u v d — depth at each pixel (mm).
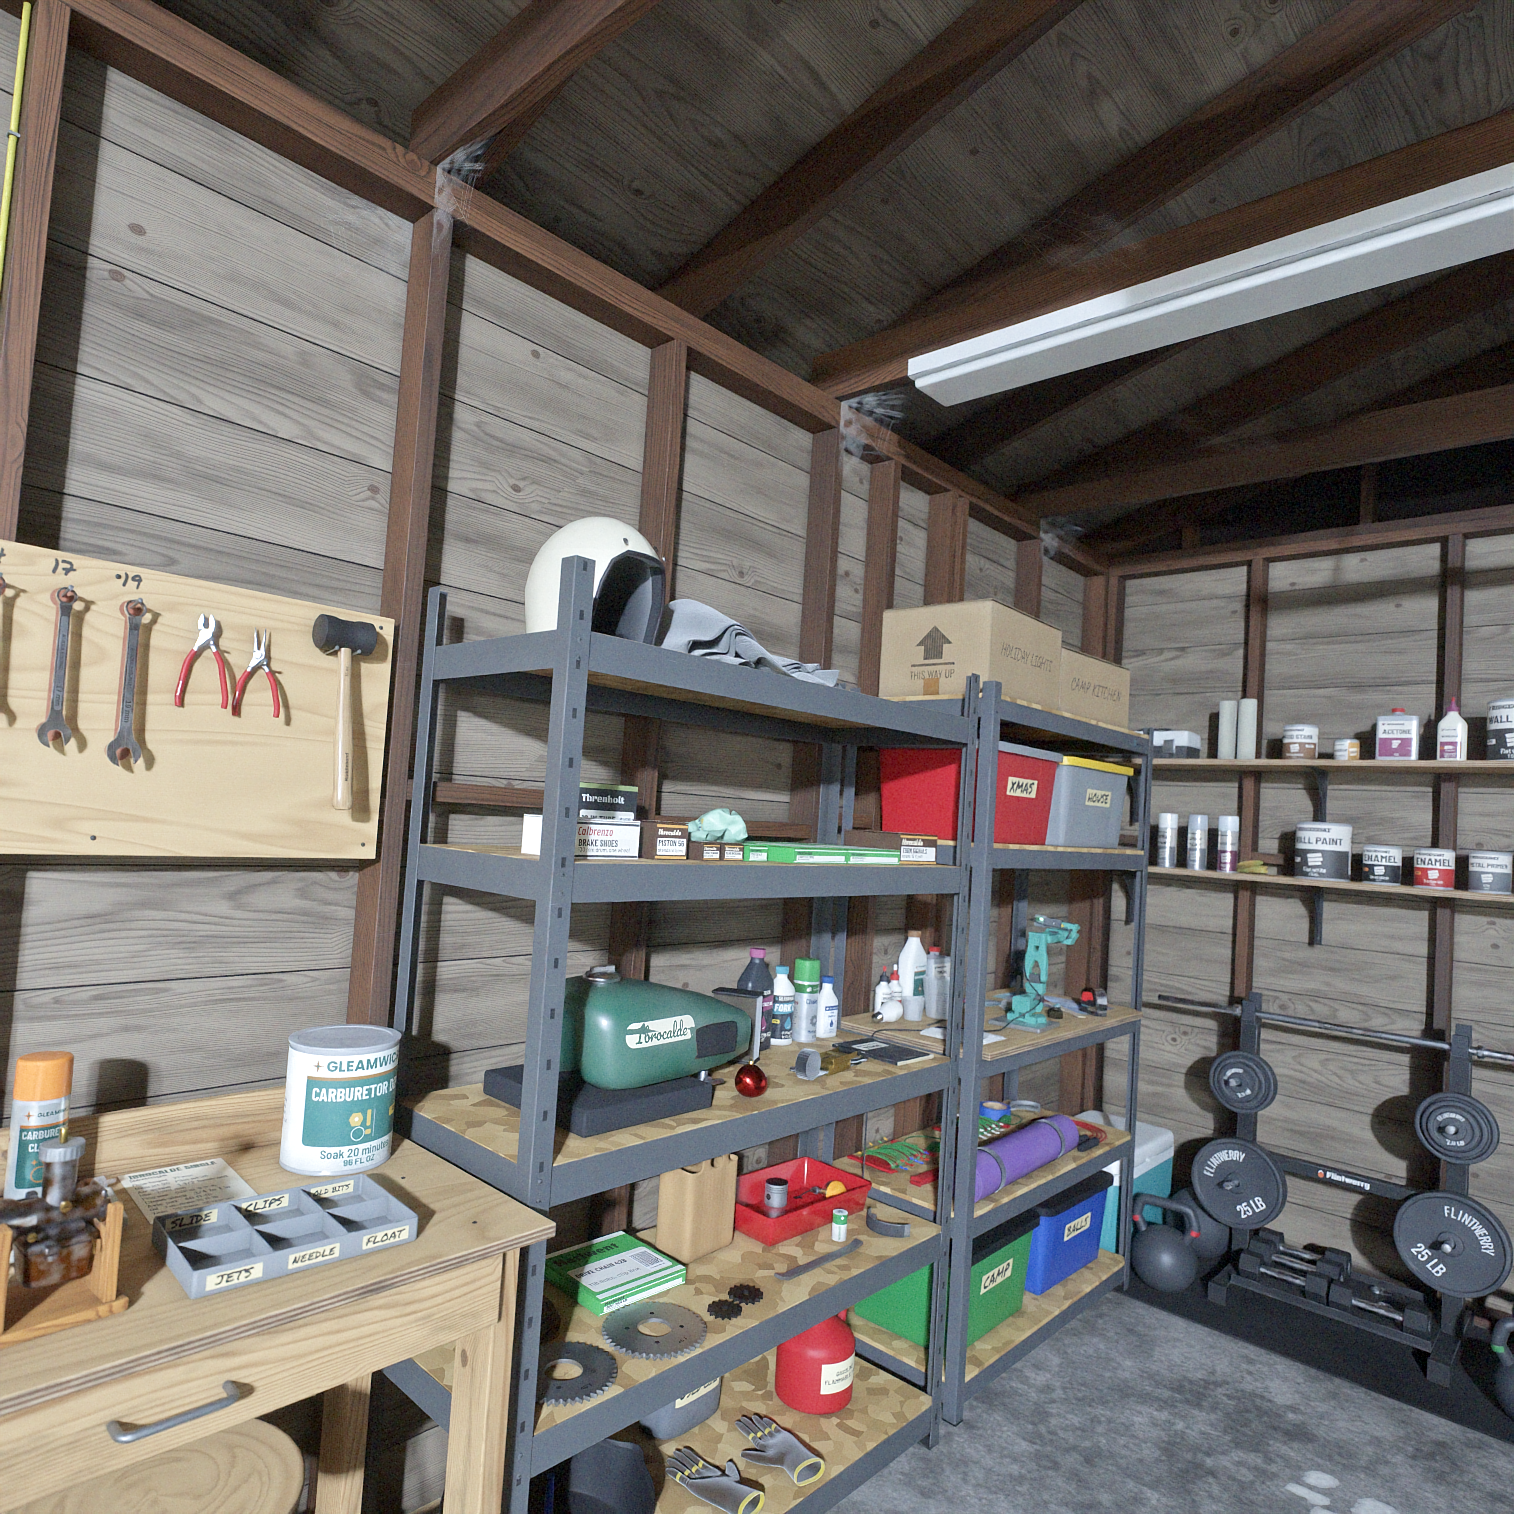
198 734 1503
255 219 1653
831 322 2648
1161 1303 3032
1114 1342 2789
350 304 1775
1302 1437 2390
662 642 1904
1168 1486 2176
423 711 1760
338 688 1617
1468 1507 2166
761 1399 2241
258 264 1657
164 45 1469
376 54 1766
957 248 2449
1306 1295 2972
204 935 1612
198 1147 1503
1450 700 3200
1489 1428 2466
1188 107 2137
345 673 1622
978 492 3251
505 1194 1477
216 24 1675
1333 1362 2742
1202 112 2128
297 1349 1119
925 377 2405
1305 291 1900
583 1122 1594
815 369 2732
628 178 2104
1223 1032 3679
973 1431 2332
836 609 2842
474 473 1967
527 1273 1431
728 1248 2119
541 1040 1443
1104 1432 2361
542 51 1546
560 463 2120
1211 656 3814
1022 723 2545
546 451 2093
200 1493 1150
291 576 1706
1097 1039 2923
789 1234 2178
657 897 1611
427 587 1896
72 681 1381
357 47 1748
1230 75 2072
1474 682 3232
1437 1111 2814
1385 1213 3285
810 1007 2396
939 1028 2590
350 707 1621
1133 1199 3321
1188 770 3840
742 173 2135
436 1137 1624
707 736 2463
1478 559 3251
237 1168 1476
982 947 2404
